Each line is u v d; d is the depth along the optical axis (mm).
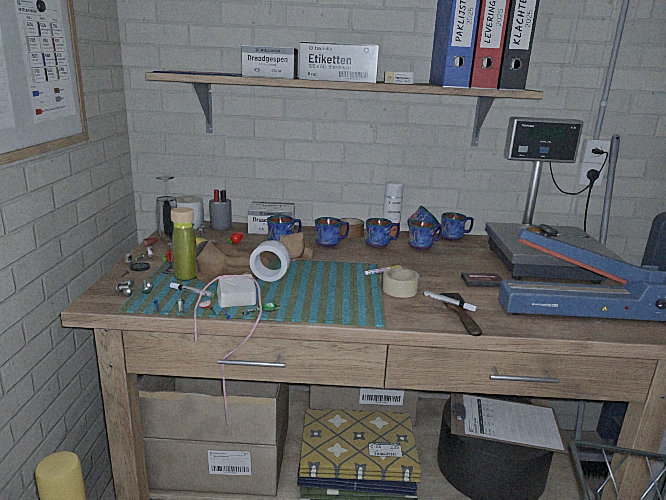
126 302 1295
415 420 1926
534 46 1737
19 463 1328
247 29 1748
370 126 1846
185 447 1544
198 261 1500
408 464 1554
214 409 1492
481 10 1436
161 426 1520
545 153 1725
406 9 1711
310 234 1882
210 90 1816
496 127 1832
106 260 1762
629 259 1987
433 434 1904
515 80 1496
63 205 1472
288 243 1604
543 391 1333
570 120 1691
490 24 1447
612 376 1311
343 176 1911
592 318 1337
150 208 1979
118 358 1338
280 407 1584
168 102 1840
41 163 1354
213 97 1829
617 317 1323
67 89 1438
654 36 1714
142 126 1872
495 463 1549
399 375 1330
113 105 1753
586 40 1725
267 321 1243
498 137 1844
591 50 1735
